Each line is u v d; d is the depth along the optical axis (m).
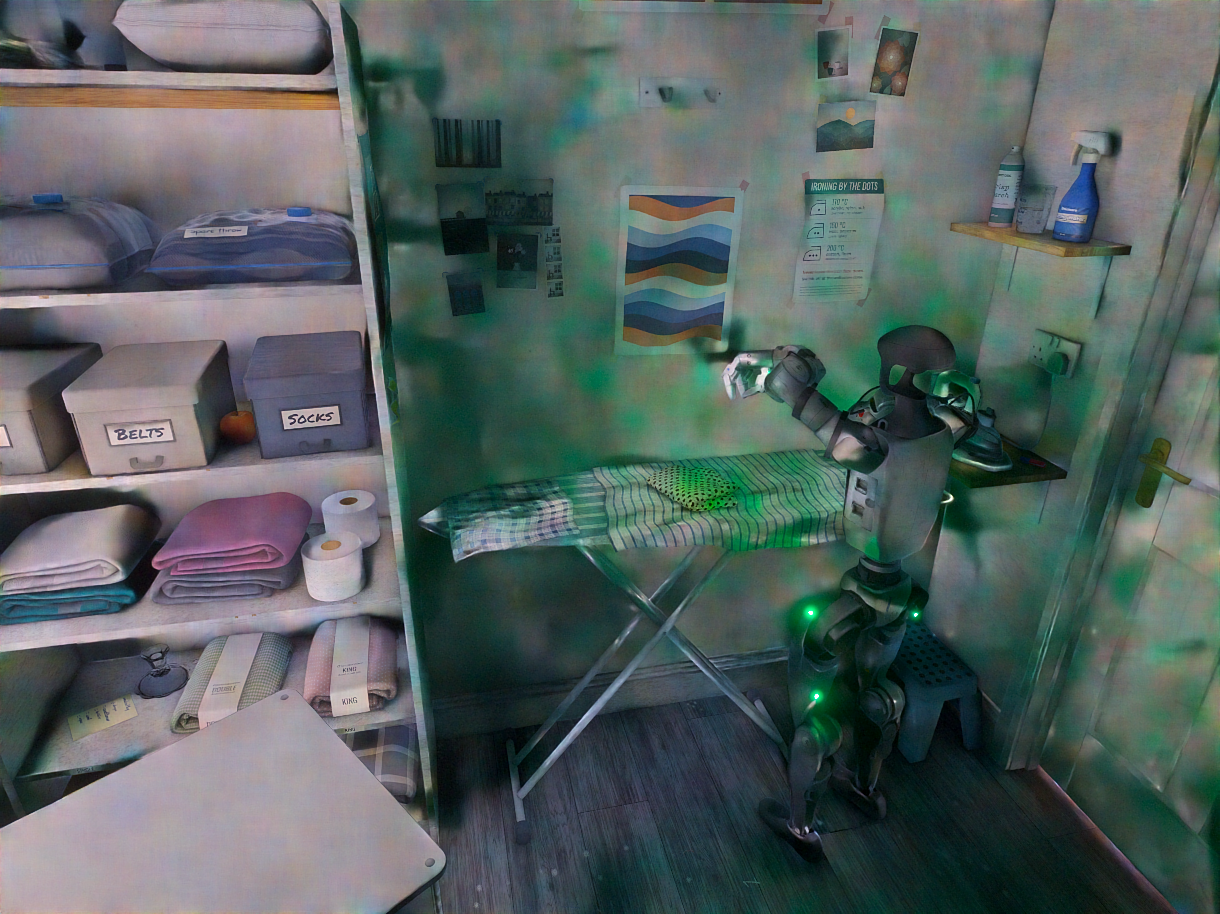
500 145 1.644
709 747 2.234
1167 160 1.540
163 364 1.454
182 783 1.014
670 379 1.964
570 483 1.870
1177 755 1.751
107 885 0.880
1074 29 1.749
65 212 1.282
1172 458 1.690
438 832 1.942
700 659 2.017
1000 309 2.052
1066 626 1.974
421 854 0.921
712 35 1.656
